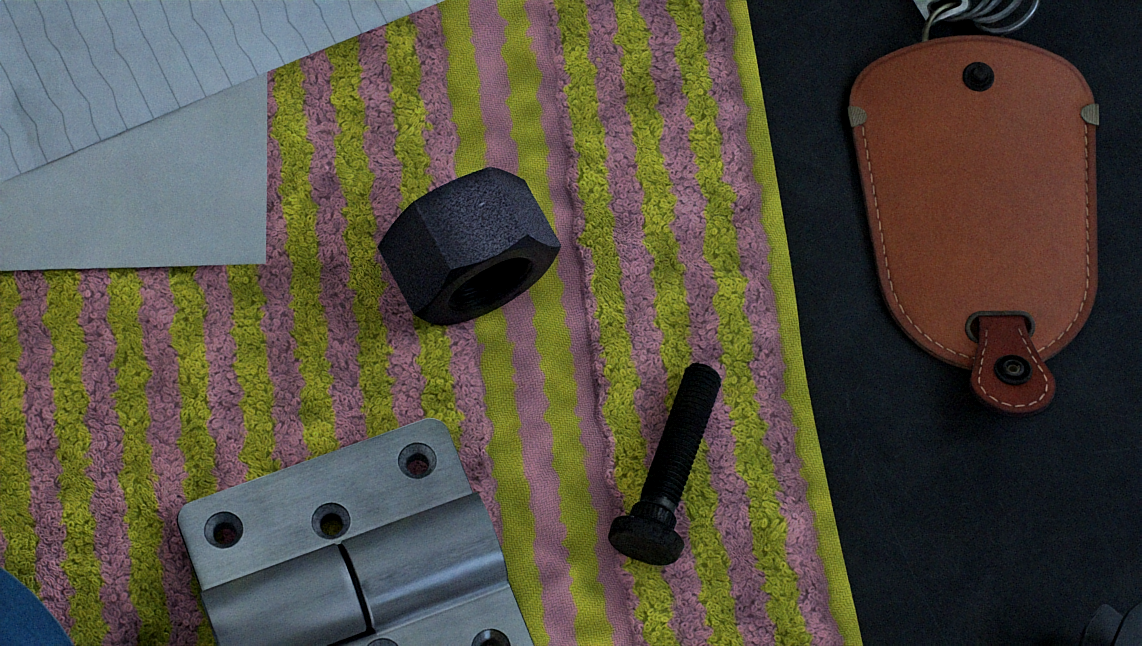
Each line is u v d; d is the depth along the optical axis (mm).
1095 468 671
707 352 673
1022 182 691
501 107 696
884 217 690
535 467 660
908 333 679
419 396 665
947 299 679
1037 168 694
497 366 669
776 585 652
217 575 637
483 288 670
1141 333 685
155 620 641
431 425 654
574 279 679
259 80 695
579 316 675
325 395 664
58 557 646
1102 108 709
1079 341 683
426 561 627
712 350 674
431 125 693
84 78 692
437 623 635
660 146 694
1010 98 699
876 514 664
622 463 661
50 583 643
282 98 694
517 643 635
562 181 689
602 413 666
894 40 713
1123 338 684
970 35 703
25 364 664
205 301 672
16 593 588
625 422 665
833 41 712
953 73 700
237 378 665
